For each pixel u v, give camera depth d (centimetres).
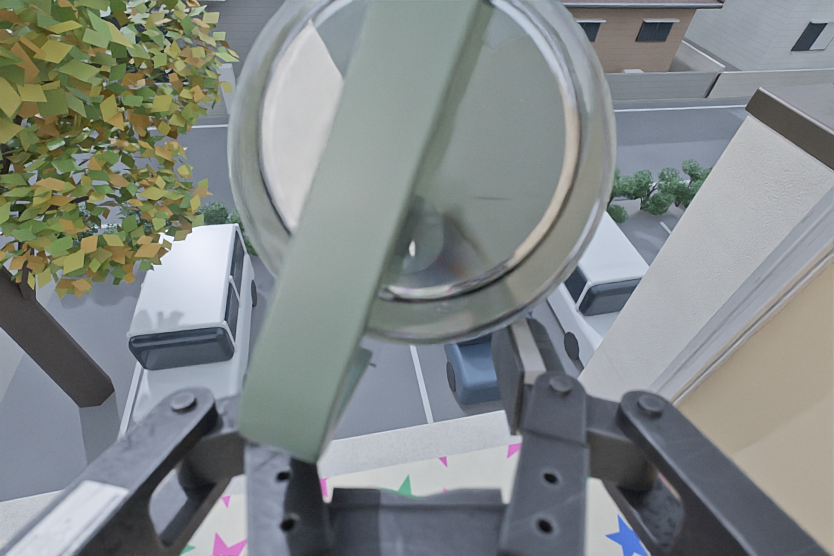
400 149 5.2
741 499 7.6
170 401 9.3
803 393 41.9
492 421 110.6
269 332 5.5
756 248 56.9
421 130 5.2
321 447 5.8
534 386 10.1
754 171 56.1
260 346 5.5
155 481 8.1
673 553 8.4
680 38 1723.0
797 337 41.9
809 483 42.4
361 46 5.1
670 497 9.8
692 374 51.1
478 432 108.4
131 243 518.1
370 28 5.1
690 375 51.4
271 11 1381.0
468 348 784.0
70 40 323.4
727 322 46.5
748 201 57.3
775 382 44.5
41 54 243.3
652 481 9.8
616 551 55.9
